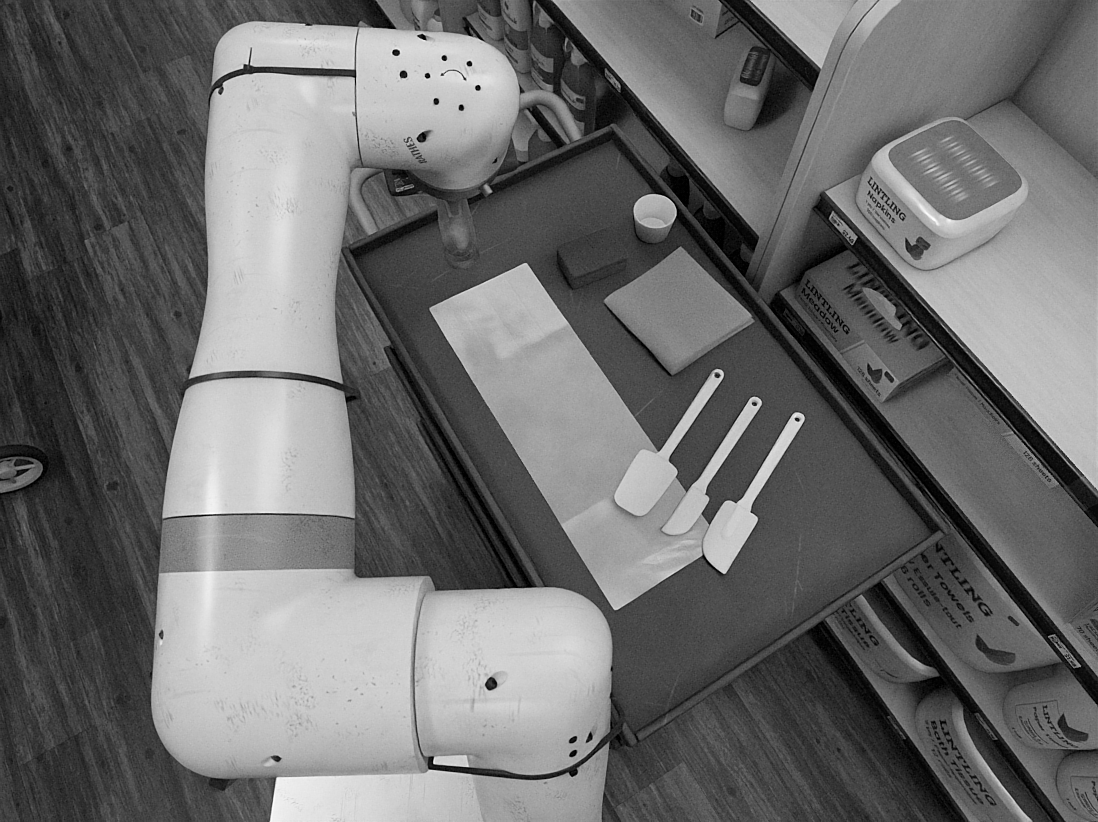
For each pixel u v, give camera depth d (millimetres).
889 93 930
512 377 1104
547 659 458
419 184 725
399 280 1175
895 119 997
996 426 1179
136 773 1663
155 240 2258
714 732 1704
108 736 1694
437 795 952
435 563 1861
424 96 558
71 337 2121
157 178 2356
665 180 1483
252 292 510
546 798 501
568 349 1124
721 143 1343
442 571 1853
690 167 1341
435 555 1869
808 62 1038
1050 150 1093
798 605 972
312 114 545
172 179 2354
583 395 1093
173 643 454
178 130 2438
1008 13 925
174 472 484
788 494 1034
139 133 2434
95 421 2014
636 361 1117
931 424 1186
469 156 595
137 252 2240
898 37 836
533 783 490
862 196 1021
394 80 553
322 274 543
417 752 459
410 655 449
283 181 526
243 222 519
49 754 1677
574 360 1117
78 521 1901
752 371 1111
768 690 1741
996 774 1372
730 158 1328
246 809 1636
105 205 2313
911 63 899
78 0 2703
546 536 1009
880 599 1505
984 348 956
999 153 974
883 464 1038
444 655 459
